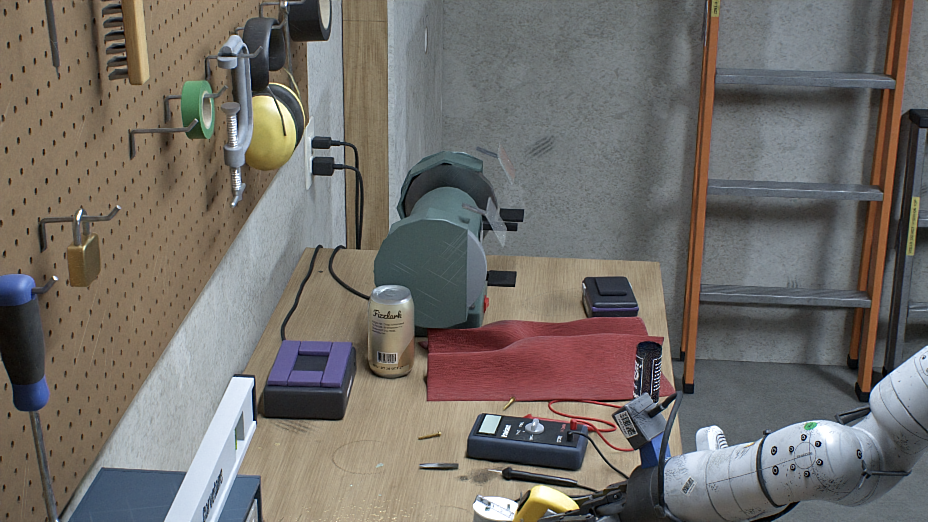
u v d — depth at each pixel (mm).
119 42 1394
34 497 1217
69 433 1298
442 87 4006
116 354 1425
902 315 3958
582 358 2088
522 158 4062
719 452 1371
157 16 1517
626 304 2228
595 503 1456
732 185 3849
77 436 1320
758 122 3972
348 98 2930
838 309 4154
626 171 4053
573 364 2080
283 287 2394
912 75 3892
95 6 1320
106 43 1356
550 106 4001
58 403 1266
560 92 3985
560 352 2081
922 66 3881
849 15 3847
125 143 1426
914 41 3858
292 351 2037
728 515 1356
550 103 3998
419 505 1763
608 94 3976
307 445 1897
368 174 2986
